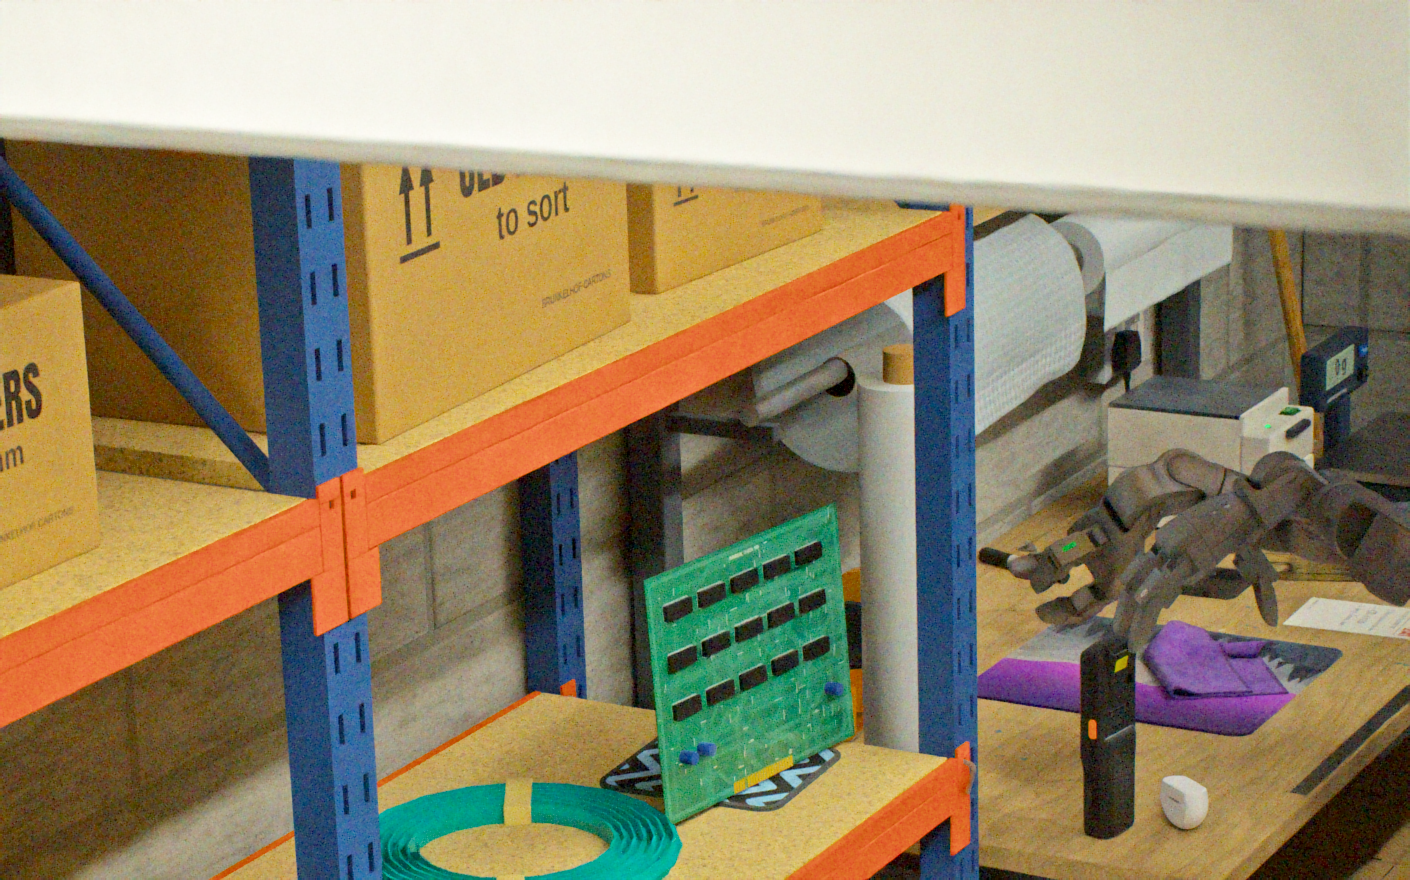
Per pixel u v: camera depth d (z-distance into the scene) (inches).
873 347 145.06
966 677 127.83
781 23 27.98
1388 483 173.26
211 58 31.11
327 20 30.33
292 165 89.38
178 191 97.38
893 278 118.60
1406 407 204.65
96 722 115.05
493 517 134.15
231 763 121.74
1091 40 26.61
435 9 29.70
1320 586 163.40
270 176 89.85
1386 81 25.48
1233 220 28.92
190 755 119.68
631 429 140.66
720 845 120.82
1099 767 134.26
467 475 97.65
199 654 119.44
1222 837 134.98
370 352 95.71
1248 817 136.78
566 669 136.70
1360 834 173.54
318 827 94.87
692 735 122.43
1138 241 163.91
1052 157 27.04
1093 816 135.15
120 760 116.37
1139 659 154.66
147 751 117.62
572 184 104.45
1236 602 161.80
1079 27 26.64
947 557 125.68
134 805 117.41
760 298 110.92
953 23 27.18
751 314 110.45
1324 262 204.92
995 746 145.60
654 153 28.93
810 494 156.22
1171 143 26.49
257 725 122.83
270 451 92.27
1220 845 134.23
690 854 120.18
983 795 140.42
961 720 127.90
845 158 28.00
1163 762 142.88
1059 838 135.72
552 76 29.26
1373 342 204.66
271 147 31.68
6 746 111.31
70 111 32.13
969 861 129.99
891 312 155.63
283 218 89.98
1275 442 168.82
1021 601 163.53
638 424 140.41
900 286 119.12
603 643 142.37
